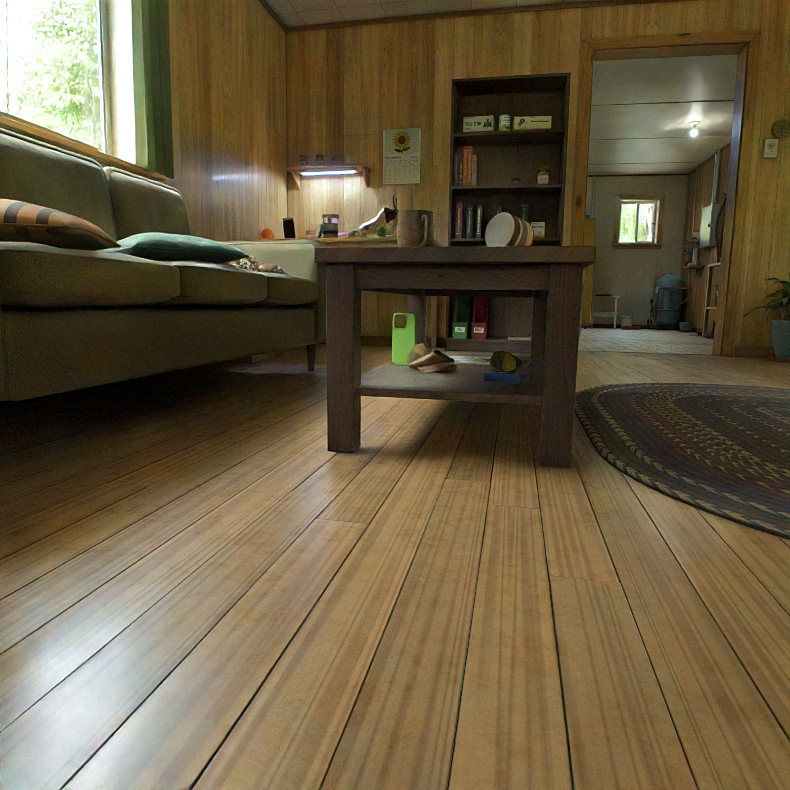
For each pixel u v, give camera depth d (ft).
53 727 1.322
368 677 1.543
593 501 2.978
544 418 3.570
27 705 1.396
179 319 4.798
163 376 7.726
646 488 3.199
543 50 12.174
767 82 11.377
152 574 2.108
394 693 1.479
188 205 9.711
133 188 6.925
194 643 1.680
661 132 20.669
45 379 3.418
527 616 1.859
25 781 1.164
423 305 6.579
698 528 2.618
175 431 4.453
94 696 1.436
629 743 1.306
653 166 25.713
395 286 3.705
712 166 23.737
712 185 23.663
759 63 11.352
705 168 24.637
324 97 13.318
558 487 3.211
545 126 11.708
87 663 1.569
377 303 13.847
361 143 13.305
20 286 3.147
